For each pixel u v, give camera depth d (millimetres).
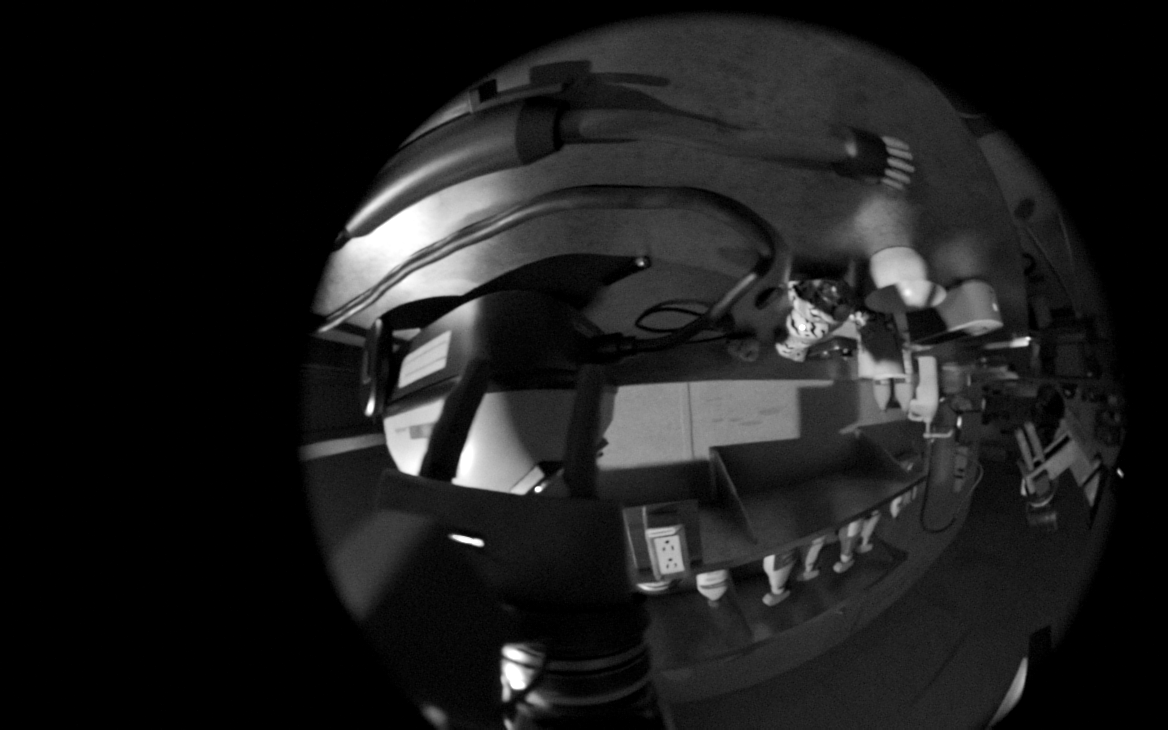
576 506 73
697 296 307
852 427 805
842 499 560
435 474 57
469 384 85
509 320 132
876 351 271
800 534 432
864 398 820
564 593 54
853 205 109
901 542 1056
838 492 610
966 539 1488
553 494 529
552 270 175
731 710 644
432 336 108
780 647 837
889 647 811
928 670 446
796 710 572
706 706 683
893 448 911
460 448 78
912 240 126
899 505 646
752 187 108
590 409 107
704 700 729
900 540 1046
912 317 287
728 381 651
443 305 136
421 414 109
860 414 816
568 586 56
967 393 1358
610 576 64
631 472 590
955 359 659
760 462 695
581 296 251
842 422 786
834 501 557
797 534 434
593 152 60
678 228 155
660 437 607
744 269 235
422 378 106
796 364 682
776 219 144
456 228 60
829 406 762
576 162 64
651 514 343
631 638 54
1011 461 2665
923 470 1053
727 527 498
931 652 569
